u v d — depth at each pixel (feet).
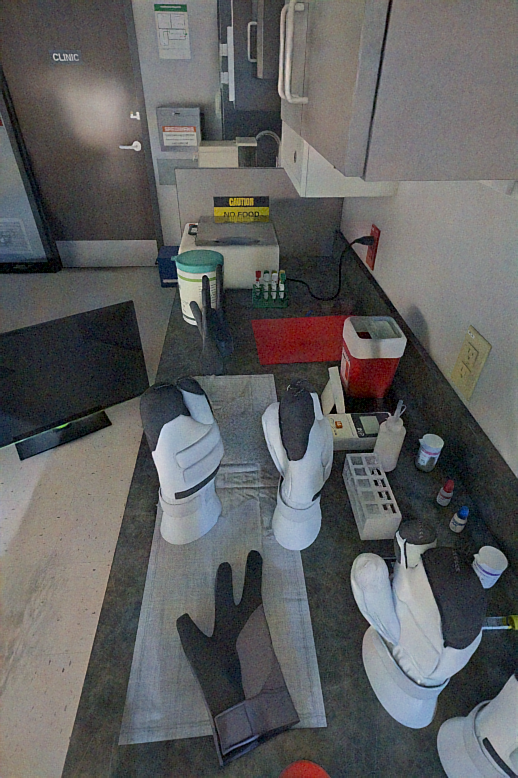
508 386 2.045
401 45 1.121
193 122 9.762
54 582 4.914
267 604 1.827
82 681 4.128
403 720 1.493
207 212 4.904
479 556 1.843
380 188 3.309
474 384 2.317
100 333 6.420
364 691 1.579
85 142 10.668
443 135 1.256
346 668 1.639
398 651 1.417
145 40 9.313
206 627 1.750
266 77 5.001
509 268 2.014
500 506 2.034
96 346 6.491
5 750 3.720
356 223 4.443
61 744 3.751
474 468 2.245
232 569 1.953
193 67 9.644
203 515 2.051
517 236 1.953
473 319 2.325
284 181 4.748
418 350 2.902
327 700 1.556
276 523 2.068
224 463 2.450
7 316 10.173
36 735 3.801
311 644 1.702
